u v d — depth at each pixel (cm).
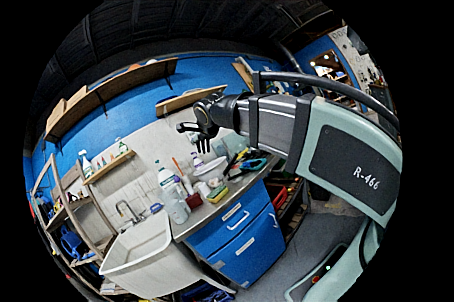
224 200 47.0
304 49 157.2
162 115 99.6
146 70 78.5
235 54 156.3
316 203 90.7
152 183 90.0
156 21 74.4
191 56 117.1
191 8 70.6
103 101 72.3
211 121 24.2
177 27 105.6
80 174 56.8
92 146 68.5
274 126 12.8
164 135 98.6
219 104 19.7
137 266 28.2
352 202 5.7
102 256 30.7
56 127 32.9
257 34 179.1
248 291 45.8
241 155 96.4
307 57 168.6
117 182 76.9
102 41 47.4
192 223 40.9
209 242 42.8
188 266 39.2
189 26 113.6
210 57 132.0
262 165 58.4
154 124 95.7
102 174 67.9
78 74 58.1
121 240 59.0
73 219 26.2
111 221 67.9
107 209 68.4
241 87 145.2
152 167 91.6
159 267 32.7
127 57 97.4
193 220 42.9
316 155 9.0
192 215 47.4
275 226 57.5
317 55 138.1
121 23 40.7
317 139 8.4
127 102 85.9
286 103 10.3
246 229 50.9
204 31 140.5
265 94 14.2
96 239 54.1
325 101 7.9
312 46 129.5
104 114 75.1
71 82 52.3
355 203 5.2
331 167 7.8
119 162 75.0
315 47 124.2
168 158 98.1
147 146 91.6
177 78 109.0
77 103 44.5
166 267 34.0
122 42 77.7
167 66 89.9
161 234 74.7
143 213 82.7
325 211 72.6
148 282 27.9
